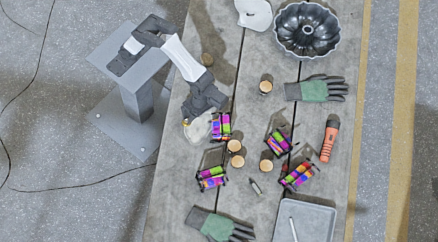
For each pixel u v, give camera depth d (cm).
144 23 170.1
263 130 205.3
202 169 199.1
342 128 207.9
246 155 201.9
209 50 213.5
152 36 166.7
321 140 205.8
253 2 220.0
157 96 289.0
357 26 221.6
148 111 275.0
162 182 196.6
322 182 200.9
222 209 195.3
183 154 200.3
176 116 204.4
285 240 193.2
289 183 190.3
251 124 205.7
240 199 196.9
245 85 210.2
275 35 207.0
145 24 169.8
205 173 188.2
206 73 179.1
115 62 206.4
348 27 221.2
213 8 219.2
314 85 209.3
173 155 199.9
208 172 188.7
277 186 199.3
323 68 214.8
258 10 219.3
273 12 220.7
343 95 212.0
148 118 285.0
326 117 208.7
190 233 191.9
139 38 170.7
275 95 209.9
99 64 206.7
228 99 188.1
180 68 177.0
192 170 198.7
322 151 201.8
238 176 199.4
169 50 169.1
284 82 211.8
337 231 195.9
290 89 209.0
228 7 219.8
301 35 210.0
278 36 215.8
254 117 206.6
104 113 284.0
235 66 212.3
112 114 284.1
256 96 209.2
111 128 281.9
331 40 215.2
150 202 194.1
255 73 212.1
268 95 209.7
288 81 212.1
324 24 217.8
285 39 216.8
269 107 208.3
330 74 214.3
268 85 204.6
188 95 207.3
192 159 200.0
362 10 224.1
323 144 203.1
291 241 193.2
